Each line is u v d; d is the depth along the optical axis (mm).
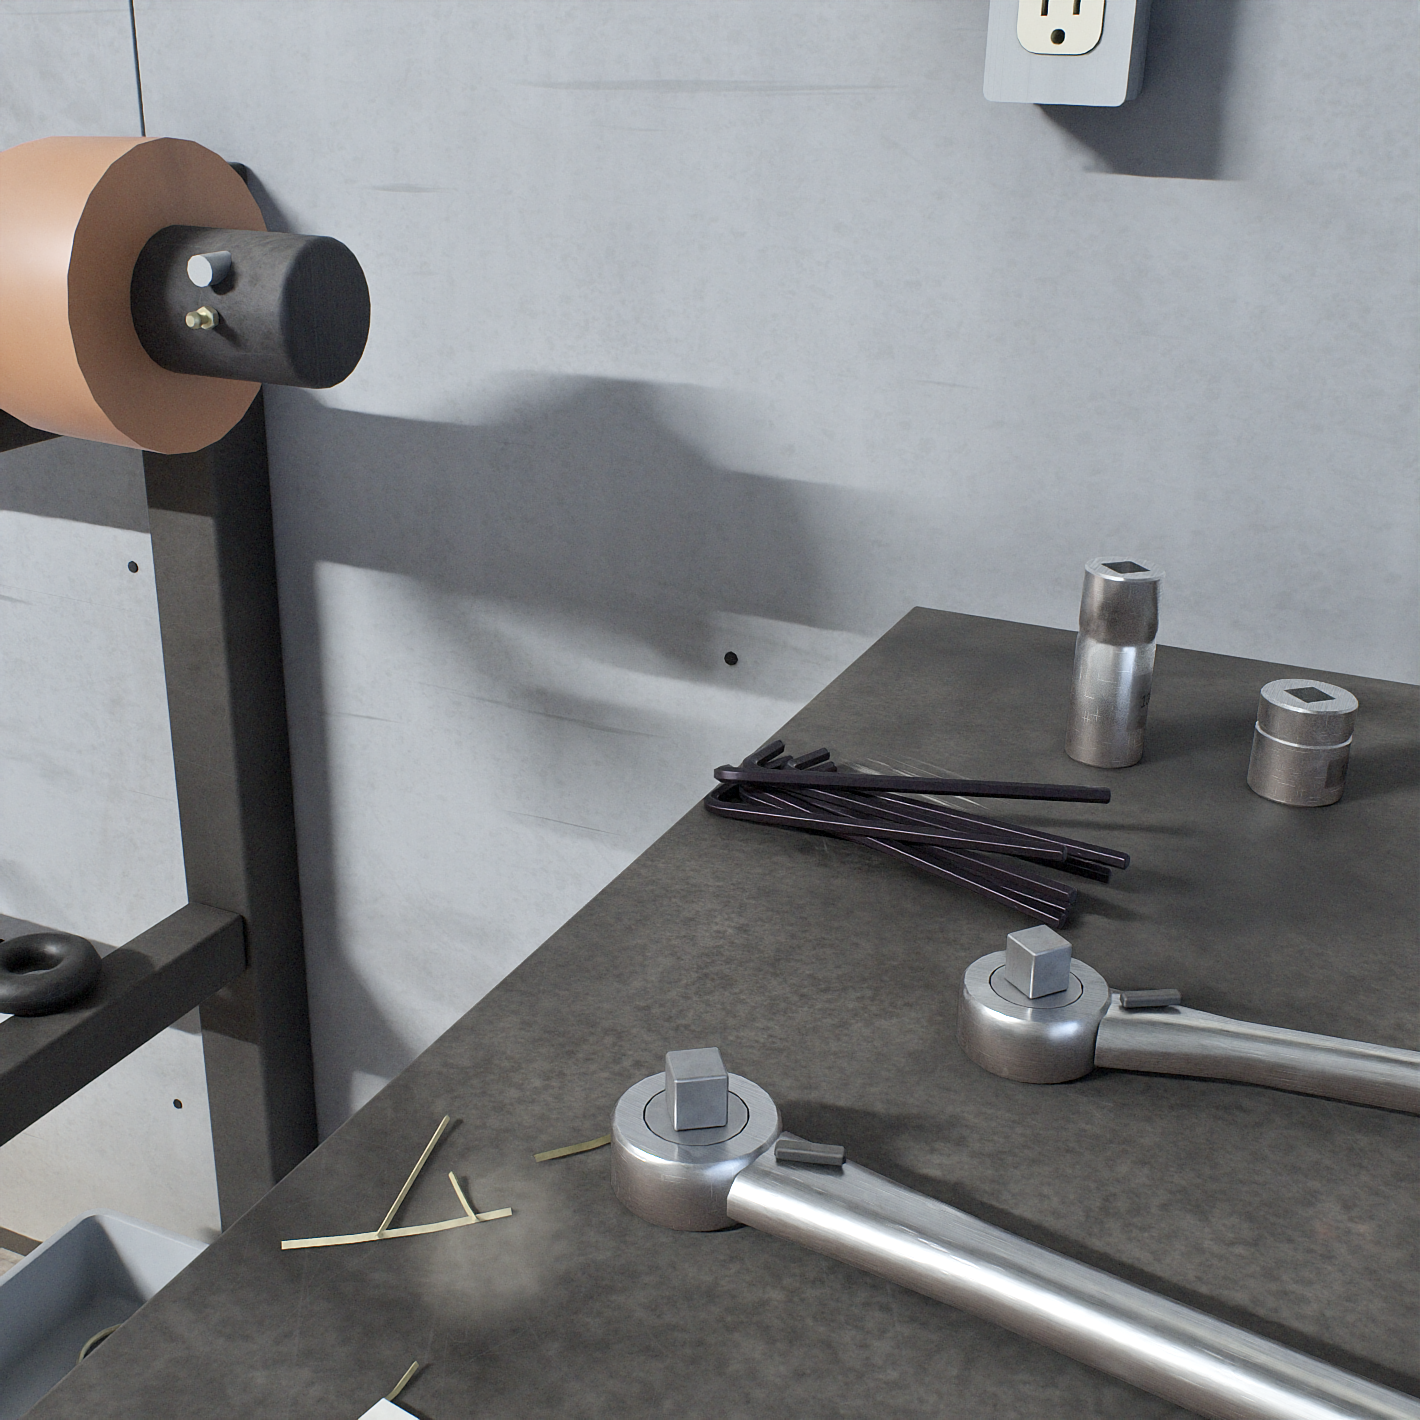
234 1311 357
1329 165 692
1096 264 742
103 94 928
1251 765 618
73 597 1064
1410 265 692
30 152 681
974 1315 361
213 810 1006
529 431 888
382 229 884
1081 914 527
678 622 890
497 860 994
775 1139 387
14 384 684
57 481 1037
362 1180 398
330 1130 1131
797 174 784
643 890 535
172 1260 1146
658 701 911
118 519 1027
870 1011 472
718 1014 469
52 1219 1293
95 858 1137
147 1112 1203
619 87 805
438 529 933
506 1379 341
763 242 801
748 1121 391
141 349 688
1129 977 493
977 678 718
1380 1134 425
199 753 995
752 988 482
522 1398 336
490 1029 459
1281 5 679
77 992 919
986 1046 443
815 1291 367
